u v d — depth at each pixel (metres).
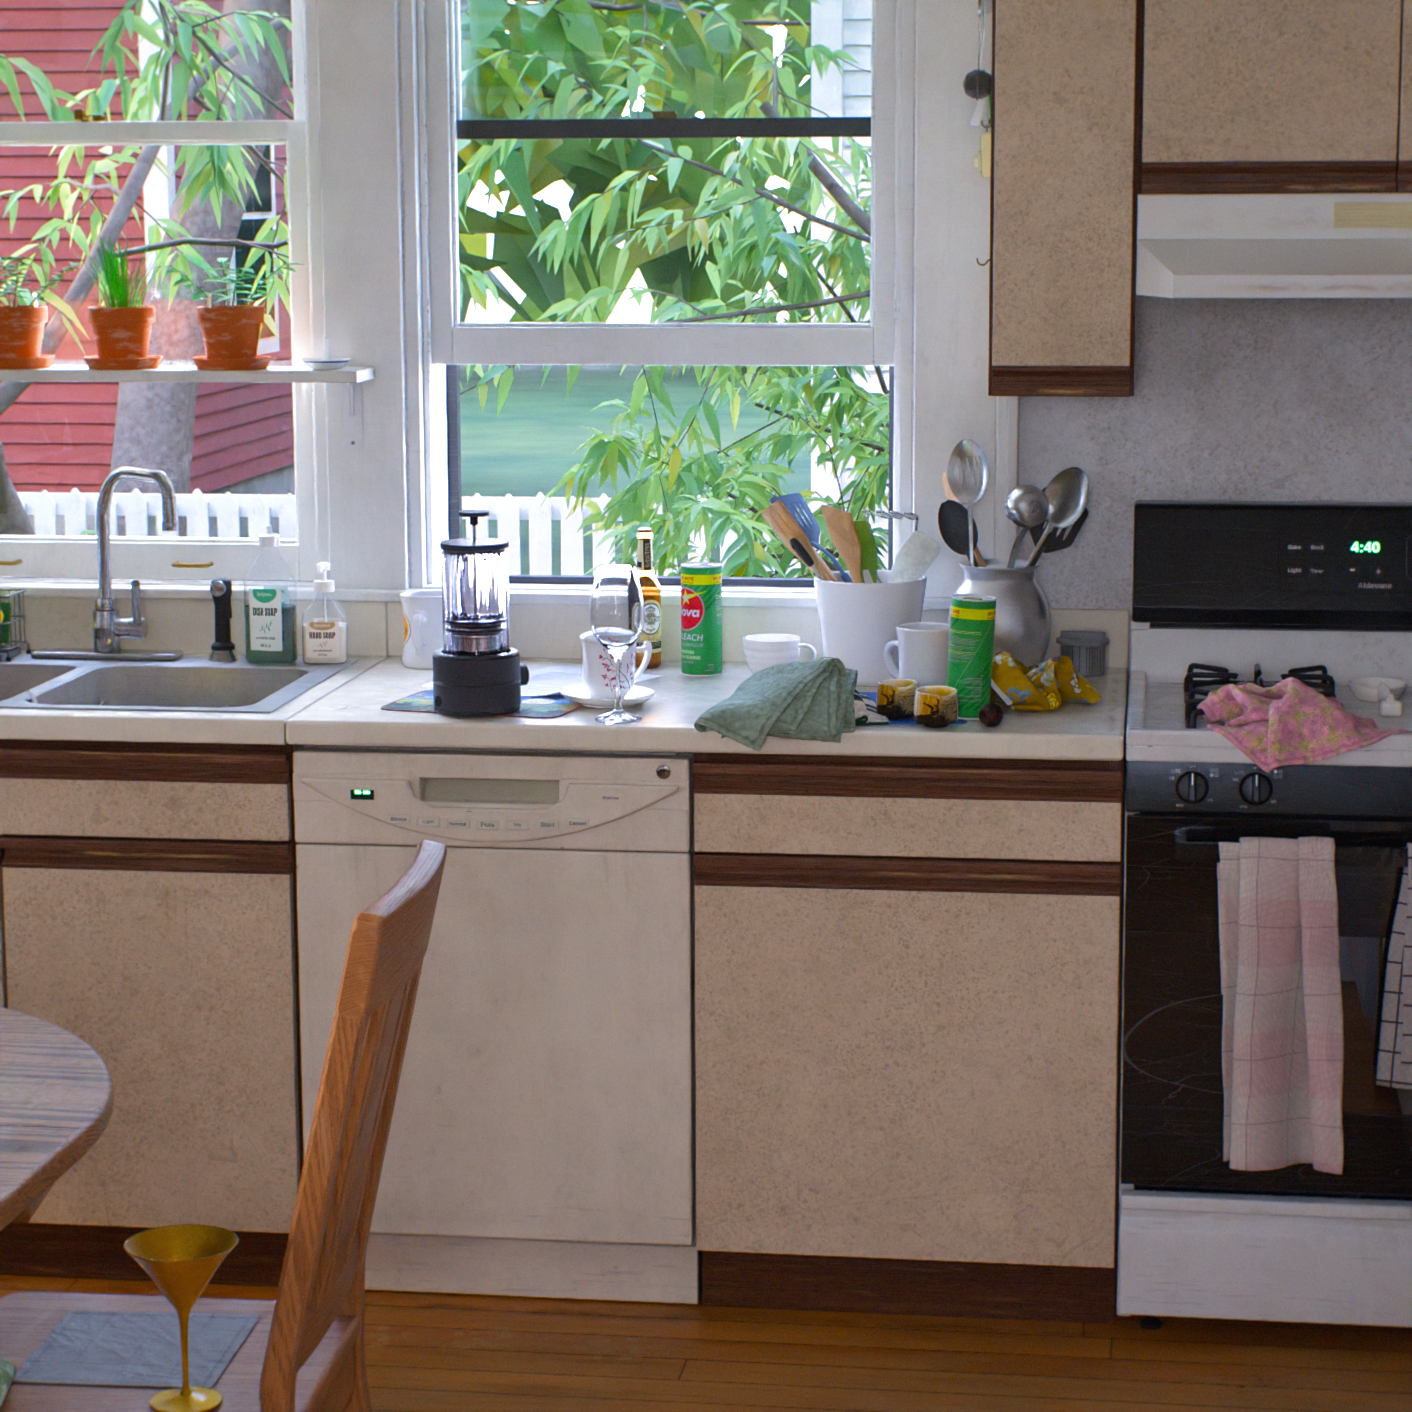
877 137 5.224
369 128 5.272
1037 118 4.814
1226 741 4.587
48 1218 4.975
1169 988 4.651
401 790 4.775
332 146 5.285
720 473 7.063
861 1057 4.753
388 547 5.380
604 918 4.778
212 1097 4.906
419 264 5.333
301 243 5.385
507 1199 4.870
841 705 4.680
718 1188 4.816
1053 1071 4.715
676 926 4.765
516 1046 4.829
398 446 5.350
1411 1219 4.656
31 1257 5.072
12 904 4.901
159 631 5.458
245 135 5.369
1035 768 4.656
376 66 5.254
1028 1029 4.711
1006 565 5.164
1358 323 5.118
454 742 4.742
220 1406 3.310
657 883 4.758
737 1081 4.785
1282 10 4.740
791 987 4.751
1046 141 4.818
